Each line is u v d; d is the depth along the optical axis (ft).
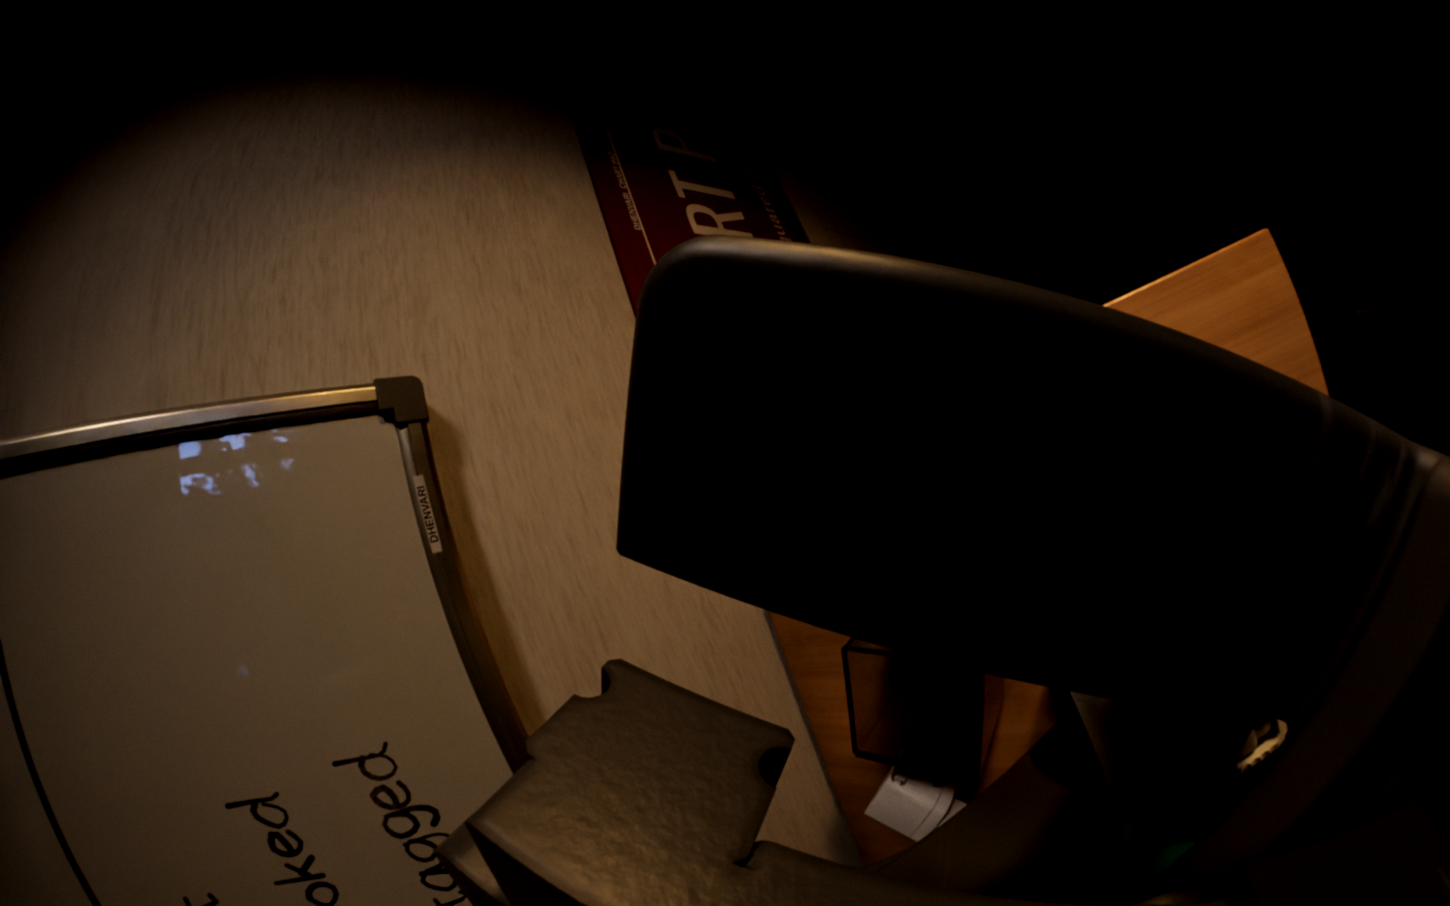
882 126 2.987
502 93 1.124
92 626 0.199
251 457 0.460
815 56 3.185
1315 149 0.932
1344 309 1.058
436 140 0.906
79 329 0.255
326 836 0.340
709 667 1.001
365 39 0.778
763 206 1.797
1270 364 0.388
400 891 0.367
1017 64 2.193
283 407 0.505
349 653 0.487
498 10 1.233
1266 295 0.375
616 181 1.330
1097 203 2.130
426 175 0.864
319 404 0.552
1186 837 0.335
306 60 0.635
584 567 0.878
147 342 0.364
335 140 0.692
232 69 0.476
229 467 0.430
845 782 1.046
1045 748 0.260
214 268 0.472
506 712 0.610
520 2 1.296
